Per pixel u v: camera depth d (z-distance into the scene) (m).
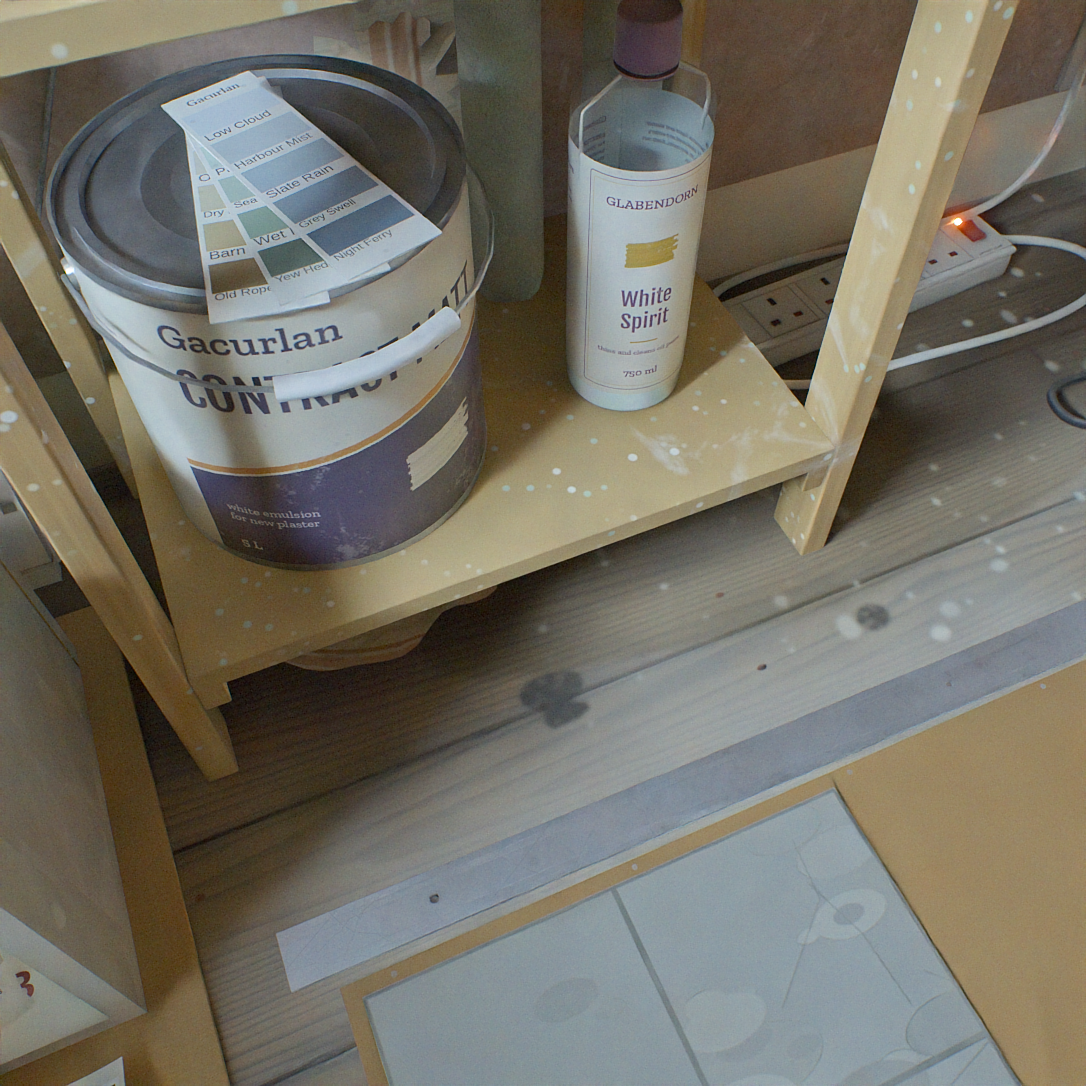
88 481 0.476
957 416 0.839
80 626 0.721
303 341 0.469
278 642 0.580
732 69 0.775
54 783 0.555
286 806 0.651
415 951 0.599
